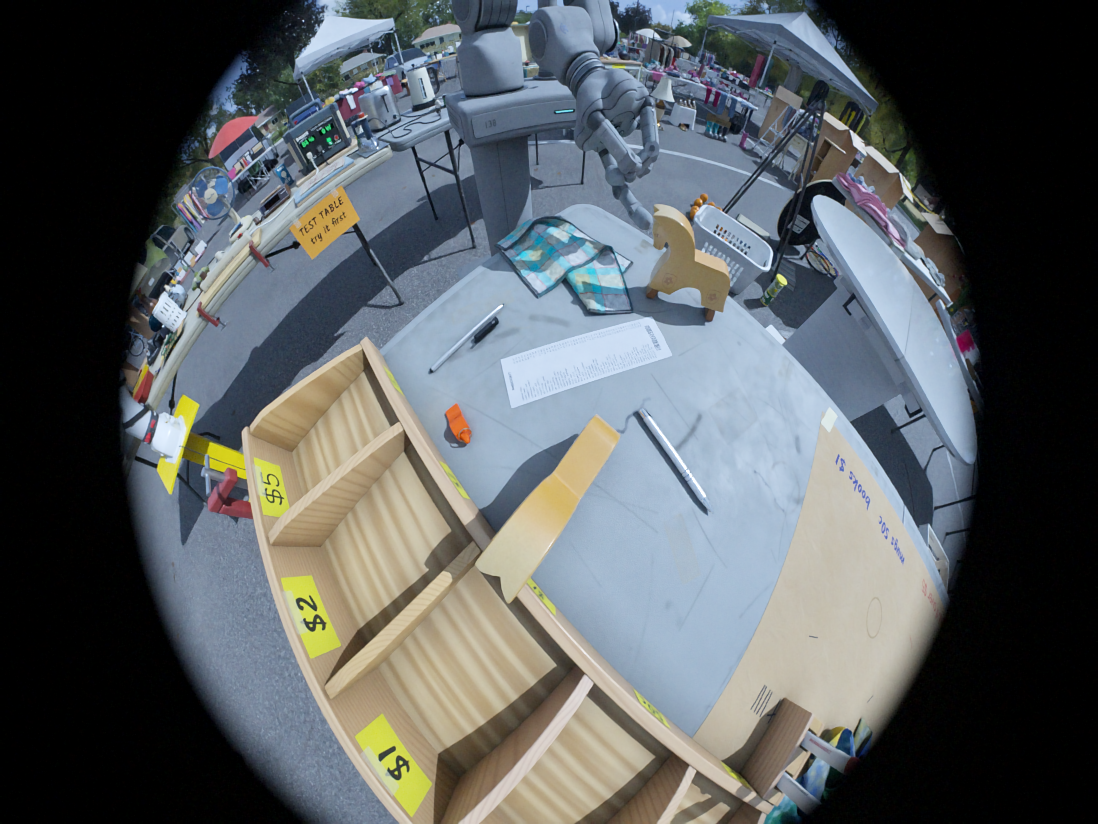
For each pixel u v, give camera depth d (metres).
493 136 0.414
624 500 0.251
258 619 0.661
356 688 0.136
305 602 0.151
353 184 2.300
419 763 0.121
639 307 0.350
